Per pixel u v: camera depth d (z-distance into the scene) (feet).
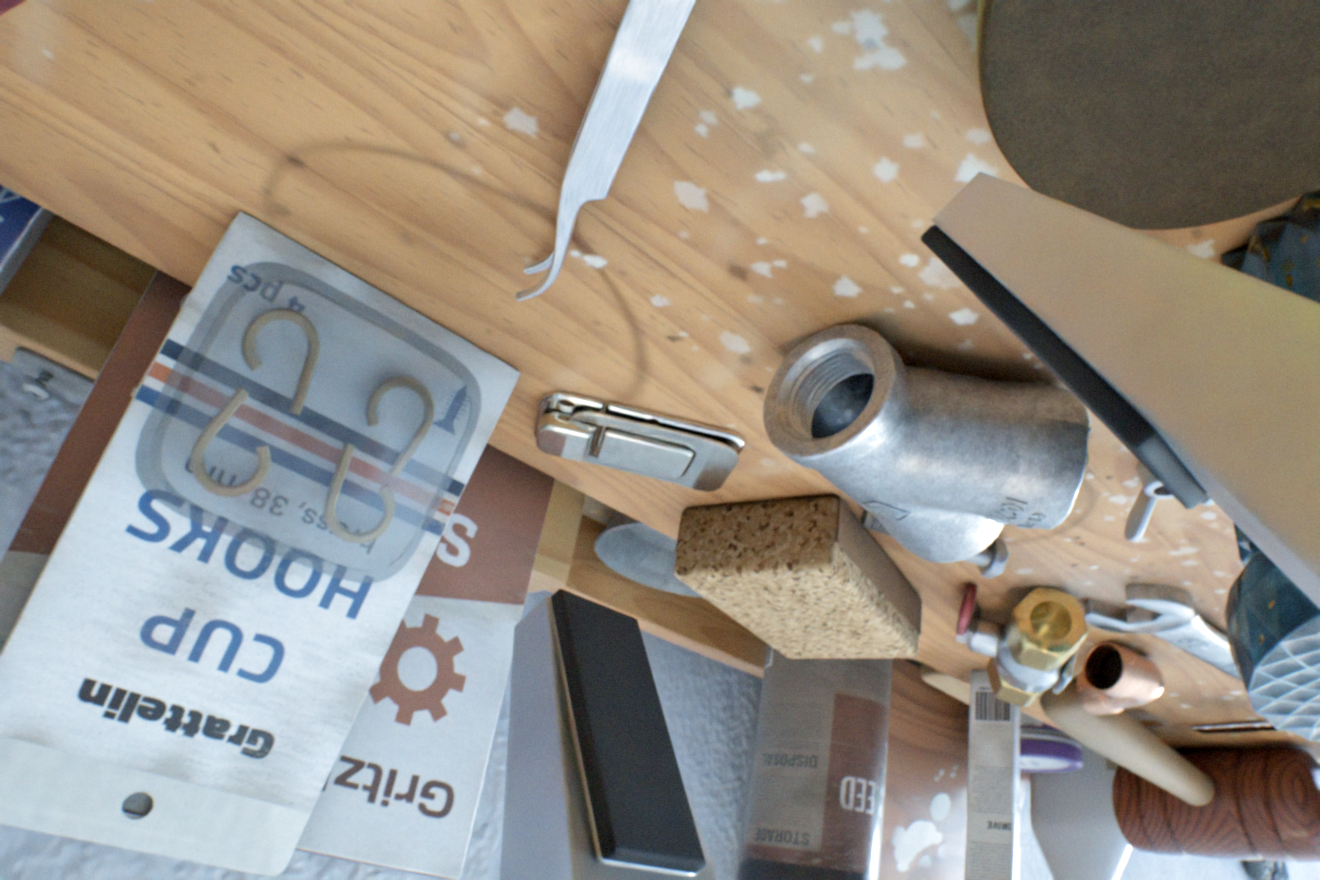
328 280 0.733
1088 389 0.192
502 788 1.463
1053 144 0.441
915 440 0.652
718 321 0.721
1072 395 0.674
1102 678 1.282
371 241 0.702
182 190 0.679
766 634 1.169
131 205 0.707
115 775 0.664
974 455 0.650
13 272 0.851
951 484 0.662
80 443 0.731
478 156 0.596
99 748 0.655
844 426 0.762
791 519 0.971
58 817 0.641
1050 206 0.218
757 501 1.017
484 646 0.959
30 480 1.085
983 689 1.475
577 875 0.230
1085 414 0.656
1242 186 0.440
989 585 1.137
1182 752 1.830
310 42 0.525
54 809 0.639
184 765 0.693
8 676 0.615
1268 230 0.506
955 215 0.248
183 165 0.650
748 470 0.953
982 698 1.467
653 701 0.306
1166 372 0.168
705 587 1.034
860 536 1.001
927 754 2.052
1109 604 1.127
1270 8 0.350
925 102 0.492
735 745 1.873
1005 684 1.226
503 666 0.968
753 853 1.411
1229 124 0.407
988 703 1.458
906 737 1.999
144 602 0.668
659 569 1.592
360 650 0.775
